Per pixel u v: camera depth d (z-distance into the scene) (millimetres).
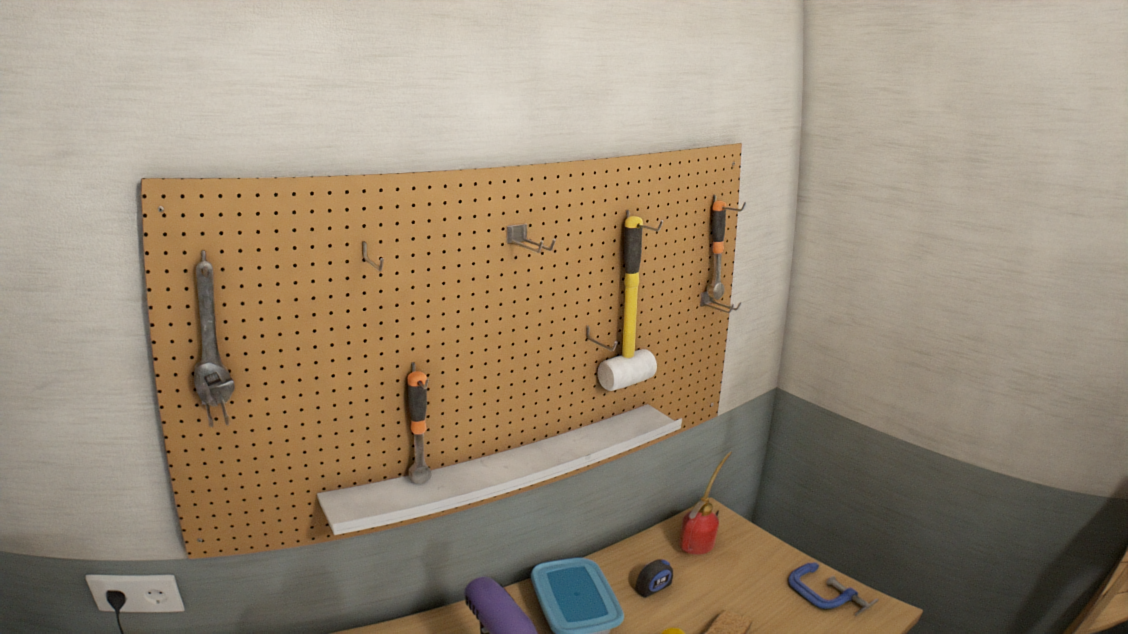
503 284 990
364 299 879
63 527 631
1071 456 697
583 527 1076
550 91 1077
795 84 1406
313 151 881
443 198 949
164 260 748
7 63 685
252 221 810
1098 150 812
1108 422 653
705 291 1211
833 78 1345
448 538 936
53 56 716
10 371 641
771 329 1353
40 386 660
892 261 1160
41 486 629
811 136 1384
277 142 857
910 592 881
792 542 1210
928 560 882
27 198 685
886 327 1143
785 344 1367
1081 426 703
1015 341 885
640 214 1132
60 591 594
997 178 984
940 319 1038
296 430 811
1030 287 884
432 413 917
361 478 851
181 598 697
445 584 924
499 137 1027
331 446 834
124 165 754
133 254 749
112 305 727
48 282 687
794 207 1396
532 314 1014
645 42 1183
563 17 1096
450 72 991
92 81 740
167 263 750
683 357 1179
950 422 959
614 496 1116
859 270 1227
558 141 1081
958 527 855
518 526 1005
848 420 1173
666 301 1159
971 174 1033
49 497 631
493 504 983
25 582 564
